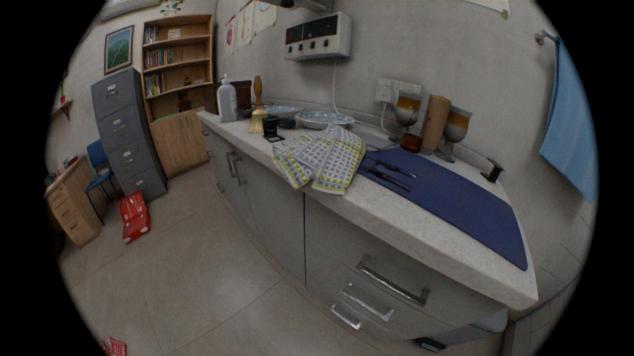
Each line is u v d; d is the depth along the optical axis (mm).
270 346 425
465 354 237
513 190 267
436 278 168
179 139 1309
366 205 189
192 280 603
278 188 374
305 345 451
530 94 134
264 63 820
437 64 321
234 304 567
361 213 191
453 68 293
